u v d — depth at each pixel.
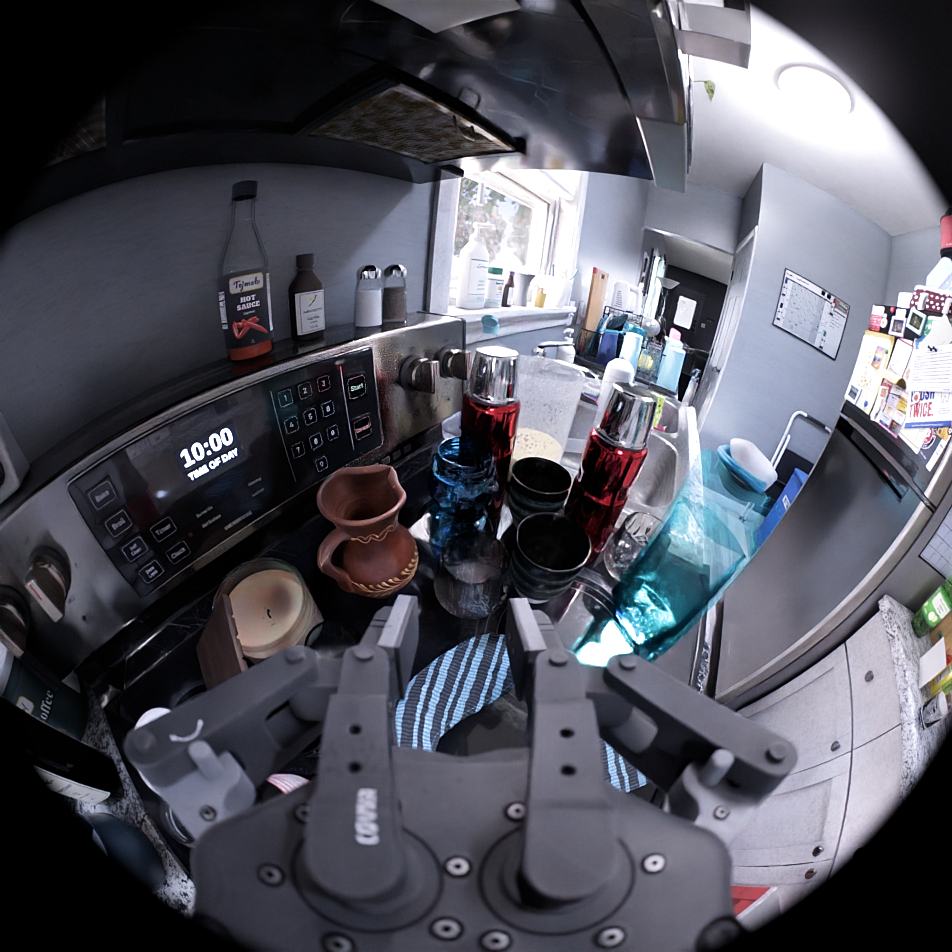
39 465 0.077
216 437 0.219
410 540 0.333
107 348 0.147
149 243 0.137
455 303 0.737
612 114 0.123
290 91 0.079
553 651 0.077
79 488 0.102
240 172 0.174
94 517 0.117
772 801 0.242
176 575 0.199
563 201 0.907
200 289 0.222
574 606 0.361
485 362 0.336
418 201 0.414
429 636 0.314
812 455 1.448
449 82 0.107
